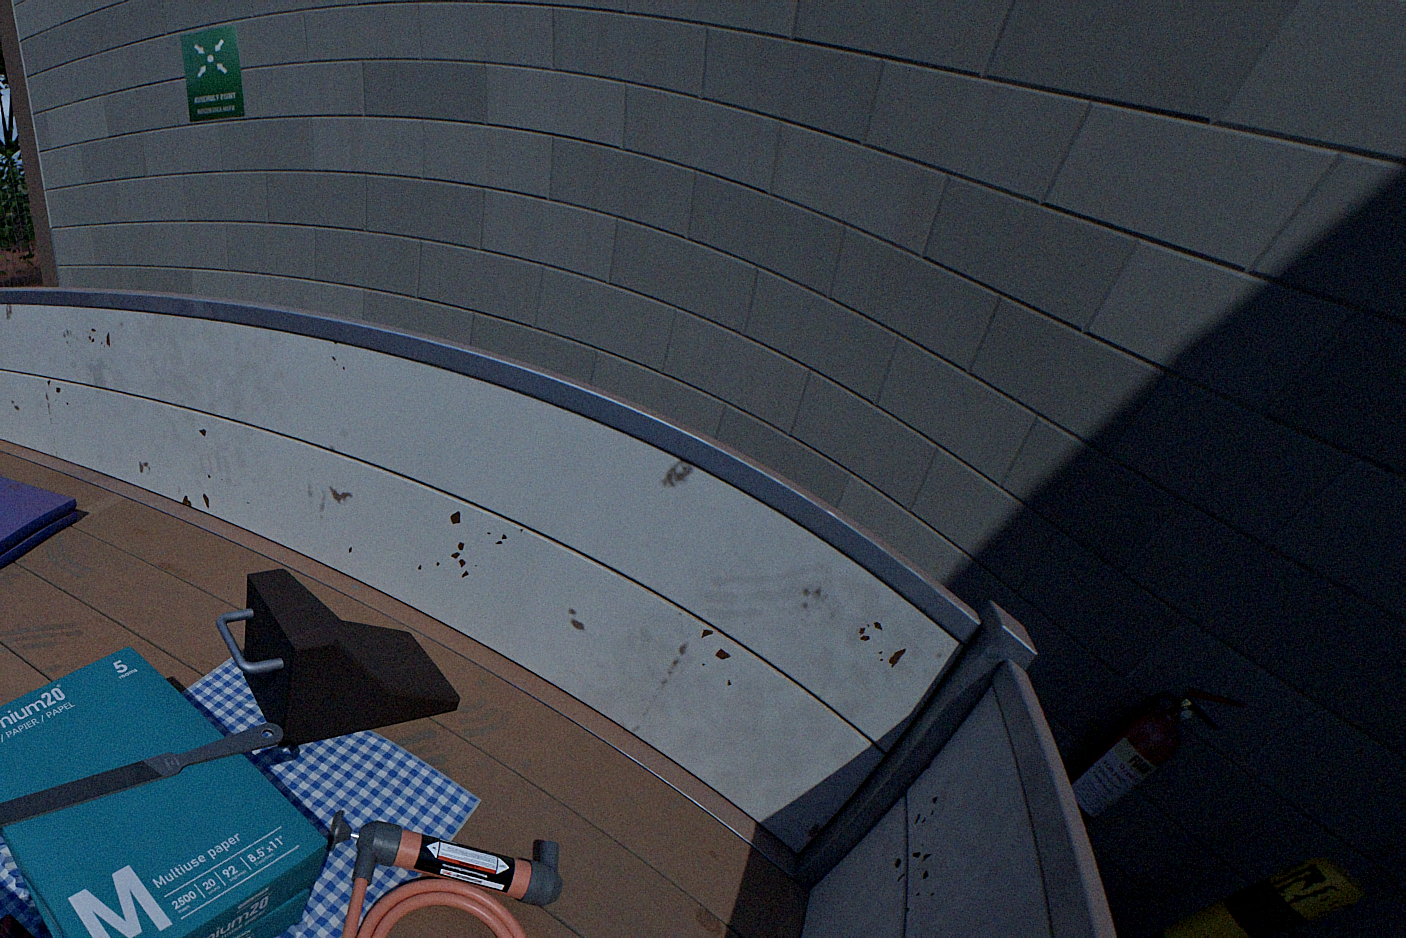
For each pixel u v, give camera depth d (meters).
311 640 0.595
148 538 1.040
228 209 1.806
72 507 1.078
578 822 0.584
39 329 1.084
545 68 0.741
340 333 0.658
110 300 0.903
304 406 0.777
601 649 0.625
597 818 0.582
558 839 0.576
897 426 0.590
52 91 1.856
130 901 0.474
